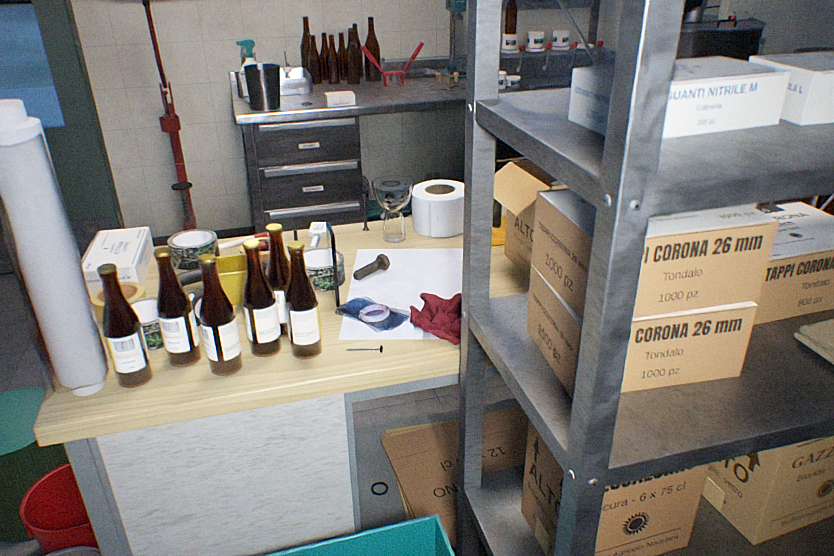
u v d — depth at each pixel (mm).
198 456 1213
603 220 658
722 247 859
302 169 2894
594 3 3446
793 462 1129
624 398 920
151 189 3494
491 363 1274
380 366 1219
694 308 896
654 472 829
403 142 3749
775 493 1154
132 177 3441
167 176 3486
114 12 3086
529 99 968
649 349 905
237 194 3629
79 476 1176
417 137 3758
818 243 1080
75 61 3086
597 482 802
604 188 648
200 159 3492
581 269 860
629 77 582
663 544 1181
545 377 966
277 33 3315
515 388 969
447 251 1654
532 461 1190
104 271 1076
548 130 816
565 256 902
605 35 3784
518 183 1438
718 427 865
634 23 564
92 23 3082
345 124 2855
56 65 3073
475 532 1399
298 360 1240
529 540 1222
